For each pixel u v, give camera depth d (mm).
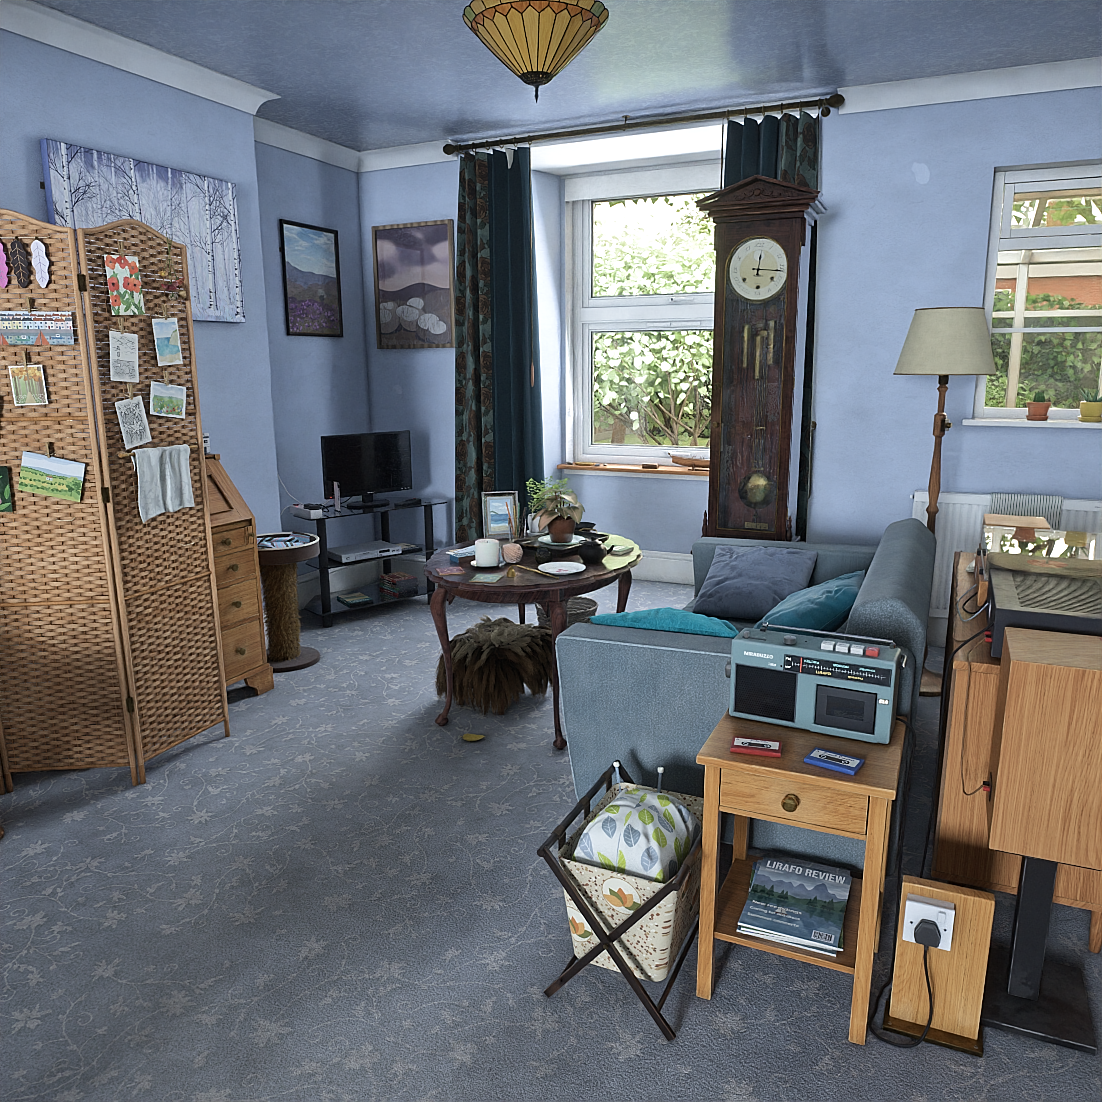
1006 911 2136
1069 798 1619
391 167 4932
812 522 4327
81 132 3113
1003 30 3136
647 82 3739
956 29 3131
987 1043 1716
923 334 3298
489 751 3066
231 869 2346
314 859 2394
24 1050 1710
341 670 3895
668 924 1740
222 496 3426
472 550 3391
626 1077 1647
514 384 4714
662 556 5427
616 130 4256
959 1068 1655
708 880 1792
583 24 2677
